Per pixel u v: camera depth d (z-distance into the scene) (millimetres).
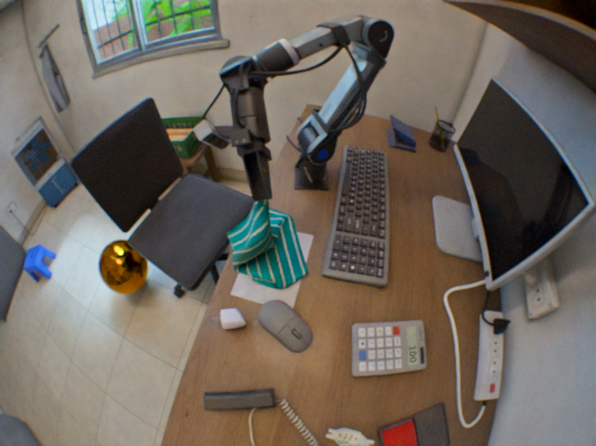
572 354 146
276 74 302
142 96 1163
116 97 1177
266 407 310
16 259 1033
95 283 1181
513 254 283
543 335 245
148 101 704
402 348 373
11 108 694
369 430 303
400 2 517
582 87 118
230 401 302
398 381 353
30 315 937
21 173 1133
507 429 209
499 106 339
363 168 625
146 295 1173
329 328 415
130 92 1137
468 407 299
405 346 375
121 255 925
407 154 709
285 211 563
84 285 1163
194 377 353
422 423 296
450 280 464
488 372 311
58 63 815
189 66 965
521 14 85
